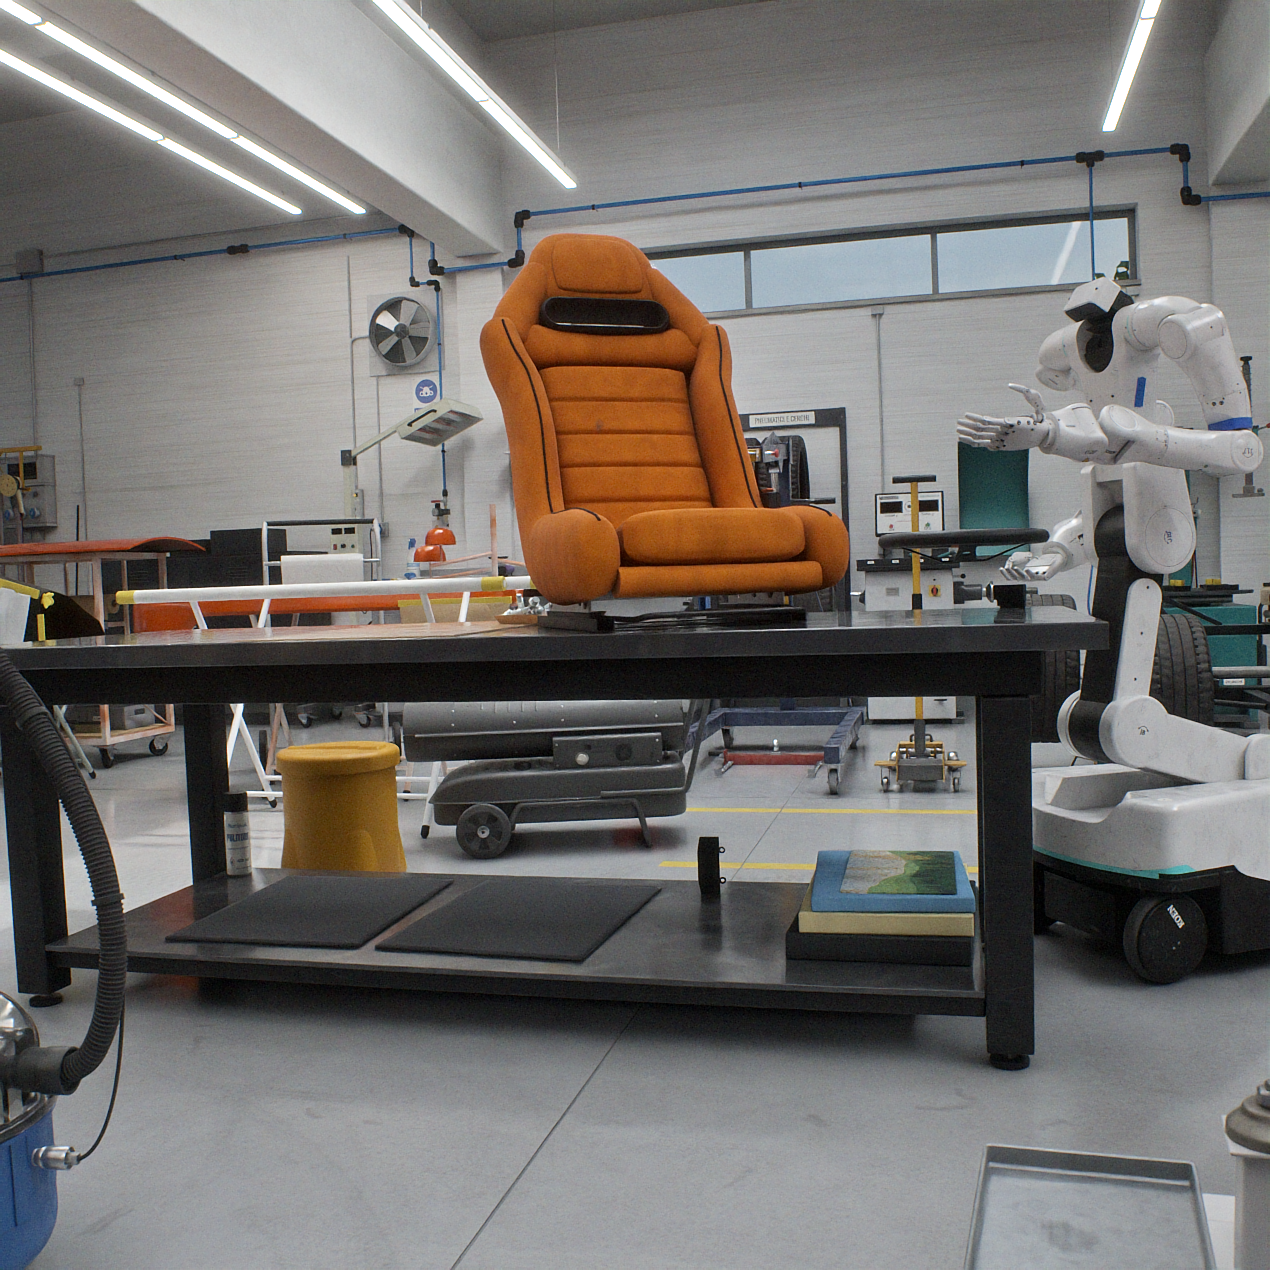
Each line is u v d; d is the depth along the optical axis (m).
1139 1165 0.898
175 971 2.550
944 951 2.280
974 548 2.515
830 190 7.623
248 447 8.687
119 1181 1.826
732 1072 2.181
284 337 8.576
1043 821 2.766
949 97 7.420
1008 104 7.339
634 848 4.045
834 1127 1.944
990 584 7.041
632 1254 1.592
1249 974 2.567
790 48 7.634
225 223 8.644
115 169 8.841
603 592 2.170
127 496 8.949
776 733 6.831
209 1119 2.044
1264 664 6.536
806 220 7.669
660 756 4.049
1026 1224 0.843
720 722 6.047
